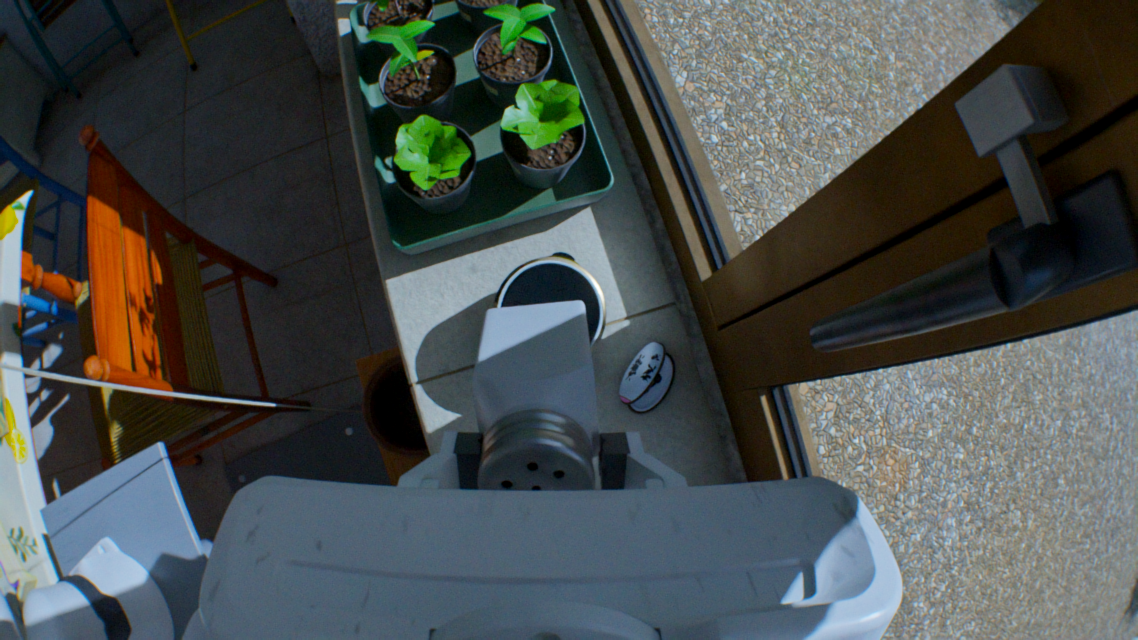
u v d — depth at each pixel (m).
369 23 0.489
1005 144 0.123
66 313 1.100
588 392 0.216
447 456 0.201
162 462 0.519
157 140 1.433
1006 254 0.113
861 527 0.146
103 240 0.556
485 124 0.542
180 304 0.937
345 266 1.430
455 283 0.521
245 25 1.517
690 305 0.559
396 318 0.512
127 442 0.879
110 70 1.454
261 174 1.446
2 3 0.658
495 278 0.525
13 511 0.537
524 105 0.456
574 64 0.566
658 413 0.519
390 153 0.530
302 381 1.376
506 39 0.429
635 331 0.528
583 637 0.112
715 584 0.139
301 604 0.121
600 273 0.534
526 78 0.490
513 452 0.186
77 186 1.379
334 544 0.143
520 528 0.156
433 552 0.145
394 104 0.469
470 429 0.503
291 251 1.423
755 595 0.134
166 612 0.481
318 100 1.493
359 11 0.529
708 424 0.521
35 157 1.305
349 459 1.347
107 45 1.451
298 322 1.398
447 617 0.127
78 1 1.088
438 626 0.121
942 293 0.139
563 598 0.135
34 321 1.290
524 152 0.478
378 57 0.545
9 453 0.555
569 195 0.538
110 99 1.437
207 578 0.121
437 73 0.483
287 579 0.130
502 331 0.246
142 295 0.672
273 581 0.126
